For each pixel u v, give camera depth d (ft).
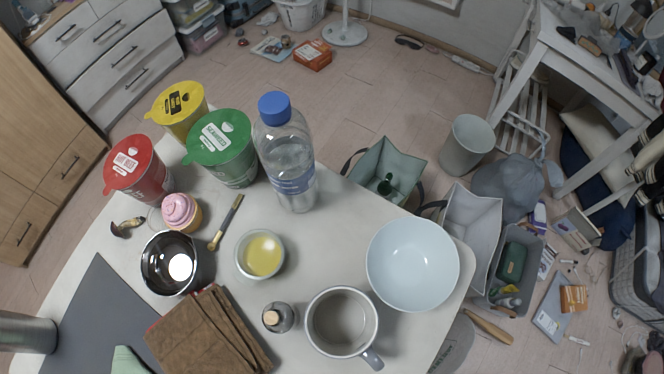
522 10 3.898
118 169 1.093
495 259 3.132
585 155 3.572
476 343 2.983
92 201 3.895
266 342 1.079
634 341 2.584
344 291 0.996
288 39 5.327
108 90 4.128
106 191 1.037
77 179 3.856
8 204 2.563
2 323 0.631
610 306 2.968
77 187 4.025
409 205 3.926
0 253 2.526
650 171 1.720
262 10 6.545
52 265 3.265
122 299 1.111
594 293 3.119
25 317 0.794
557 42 2.180
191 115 1.249
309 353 1.061
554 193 3.895
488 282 2.984
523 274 3.231
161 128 4.628
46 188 3.244
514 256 3.293
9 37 1.773
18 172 2.628
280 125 0.827
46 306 1.028
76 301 1.068
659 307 2.202
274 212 1.372
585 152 3.484
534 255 3.197
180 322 1.003
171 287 1.145
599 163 2.851
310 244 1.297
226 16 5.958
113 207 1.366
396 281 1.091
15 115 2.305
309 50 5.149
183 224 1.215
